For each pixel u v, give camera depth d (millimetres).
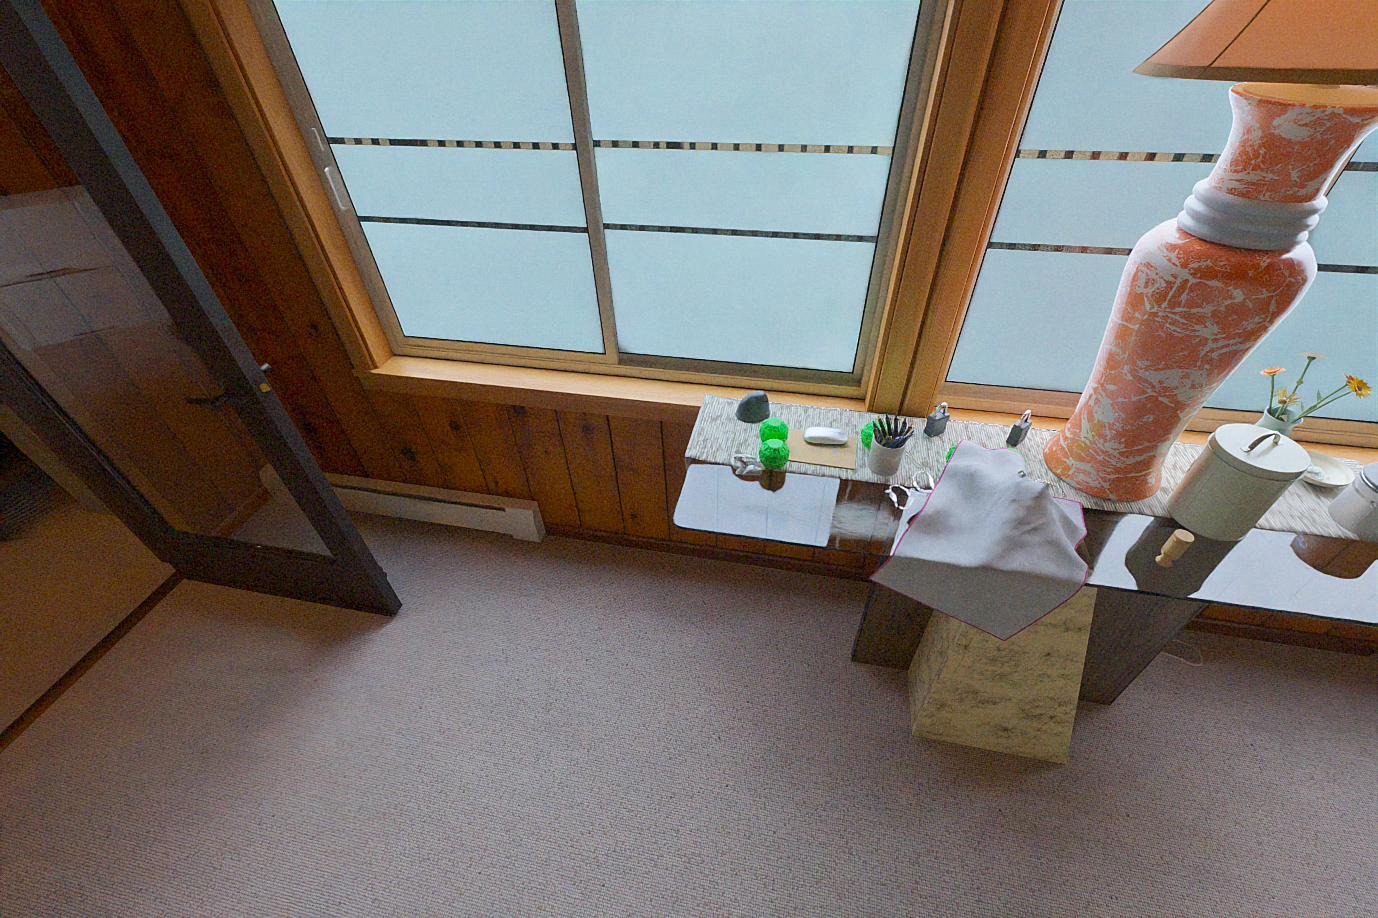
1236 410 1545
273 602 2128
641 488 2065
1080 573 1185
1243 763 1629
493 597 2118
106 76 1478
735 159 1432
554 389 1828
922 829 1530
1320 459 1398
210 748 1739
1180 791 1581
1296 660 1852
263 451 1578
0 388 1641
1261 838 1494
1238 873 1440
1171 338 1095
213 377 1421
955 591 1265
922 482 1404
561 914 1416
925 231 1304
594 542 2301
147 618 2091
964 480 1330
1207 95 1173
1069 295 1478
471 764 1684
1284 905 1391
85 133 1055
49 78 1000
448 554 2276
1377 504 1191
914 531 1269
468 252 1713
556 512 2254
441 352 1968
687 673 1876
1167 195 1297
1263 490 1149
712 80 1333
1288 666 1838
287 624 2056
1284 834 1499
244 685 1887
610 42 1326
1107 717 1734
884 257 1507
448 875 1482
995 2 1031
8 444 2494
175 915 1436
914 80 1252
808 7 1213
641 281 1698
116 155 1090
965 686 1508
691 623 2014
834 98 1307
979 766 1642
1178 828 1516
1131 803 1562
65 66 1004
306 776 1672
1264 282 982
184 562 2126
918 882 1444
